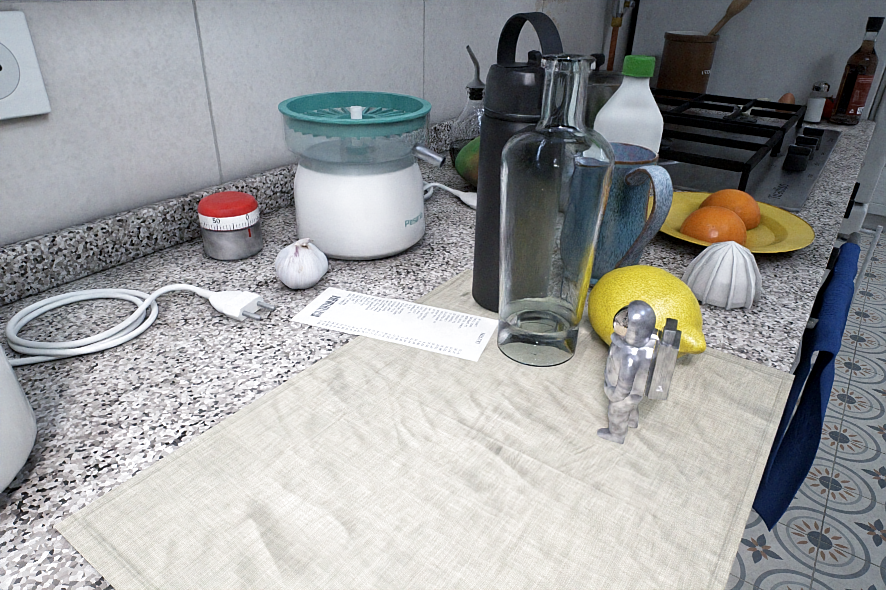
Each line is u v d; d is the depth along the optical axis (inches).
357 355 19.10
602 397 17.45
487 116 19.16
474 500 13.94
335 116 25.21
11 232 21.65
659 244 27.70
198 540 12.82
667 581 12.18
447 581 12.07
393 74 35.78
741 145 37.15
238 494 13.96
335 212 24.00
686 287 18.11
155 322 20.74
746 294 22.29
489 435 15.92
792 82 56.35
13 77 20.02
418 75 37.70
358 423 16.23
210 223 24.38
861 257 114.04
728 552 12.82
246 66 27.51
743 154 41.34
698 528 13.36
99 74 22.51
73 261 23.03
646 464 15.09
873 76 49.57
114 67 22.87
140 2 22.95
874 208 124.51
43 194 22.14
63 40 21.22
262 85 28.51
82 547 12.61
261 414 16.48
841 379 78.92
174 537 12.87
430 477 14.55
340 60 32.05
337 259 25.56
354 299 22.43
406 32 35.64
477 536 13.05
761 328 21.21
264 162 29.93
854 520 58.28
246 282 23.52
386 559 12.50
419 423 16.28
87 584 11.92
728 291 22.19
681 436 16.04
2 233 21.42
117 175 24.16
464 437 15.83
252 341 19.81
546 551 12.75
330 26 30.82
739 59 58.18
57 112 21.73
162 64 24.33
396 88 36.37
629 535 13.16
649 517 13.61
